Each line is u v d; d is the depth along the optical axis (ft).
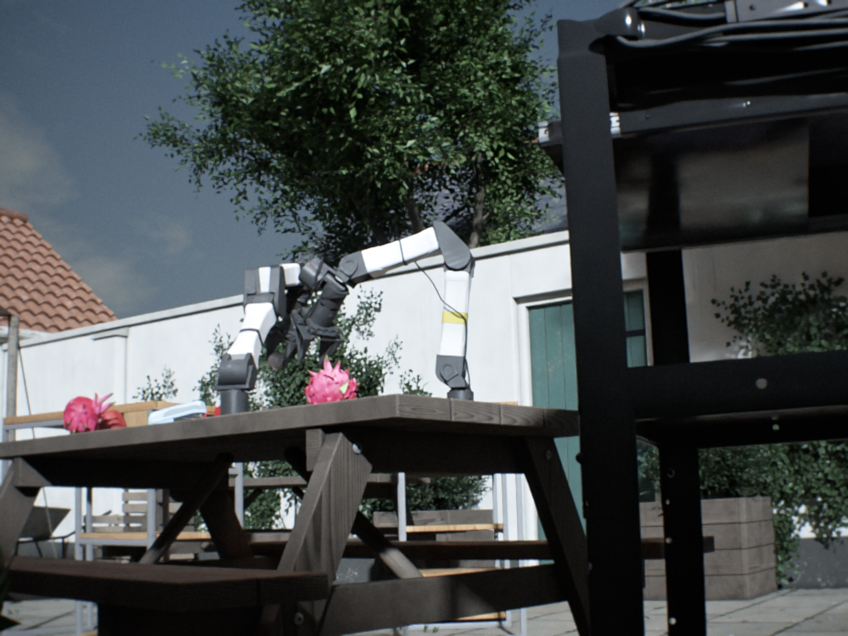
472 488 22.849
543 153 35.959
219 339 28.528
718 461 18.485
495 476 17.259
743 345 20.246
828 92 3.431
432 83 28.358
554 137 3.760
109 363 30.958
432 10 27.041
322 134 26.213
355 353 25.526
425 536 20.200
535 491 7.634
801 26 3.292
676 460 5.385
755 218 4.860
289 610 5.644
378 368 24.803
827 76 3.440
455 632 14.941
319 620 5.797
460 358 7.752
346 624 6.127
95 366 31.349
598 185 3.485
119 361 30.895
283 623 5.599
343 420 6.036
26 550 33.055
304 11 22.460
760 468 19.100
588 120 3.533
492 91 29.063
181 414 8.097
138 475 9.540
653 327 5.448
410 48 28.574
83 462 9.120
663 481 5.279
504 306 23.591
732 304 20.204
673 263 5.557
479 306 23.980
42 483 8.779
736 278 20.499
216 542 10.342
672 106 3.613
